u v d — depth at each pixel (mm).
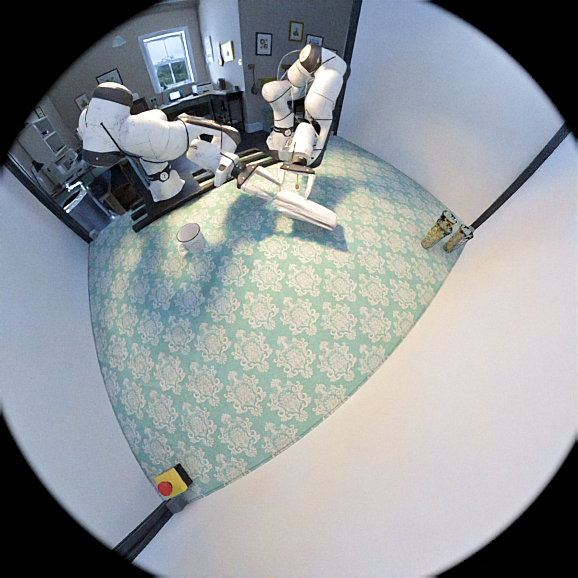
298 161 567
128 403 367
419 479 101
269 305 530
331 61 349
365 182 842
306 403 422
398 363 392
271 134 850
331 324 516
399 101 643
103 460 206
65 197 976
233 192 746
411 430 173
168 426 360
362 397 378
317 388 439
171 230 641
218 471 323
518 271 202
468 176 632
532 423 54
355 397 406
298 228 662
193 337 475
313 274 581
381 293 566
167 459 316
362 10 301
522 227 262
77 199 603
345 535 83
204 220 666
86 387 301
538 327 106
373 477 142
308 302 541
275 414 405
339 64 363
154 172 552
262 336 491
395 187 856
